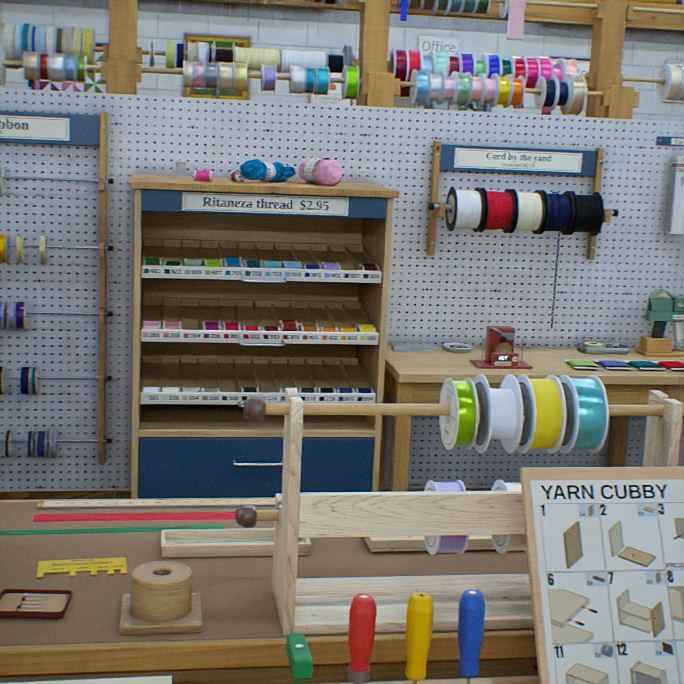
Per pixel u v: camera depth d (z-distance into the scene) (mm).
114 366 3511
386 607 1600
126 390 3531
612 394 3375
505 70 3859
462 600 1312
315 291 3554
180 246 3400
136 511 1989
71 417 3520
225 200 3083
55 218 3398
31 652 1458
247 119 3434
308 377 3419
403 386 3255
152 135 3398
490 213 3439
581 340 3744
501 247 3639
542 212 3462
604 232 3686
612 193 3665
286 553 1510
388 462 3716
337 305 3511
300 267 3171
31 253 3406
